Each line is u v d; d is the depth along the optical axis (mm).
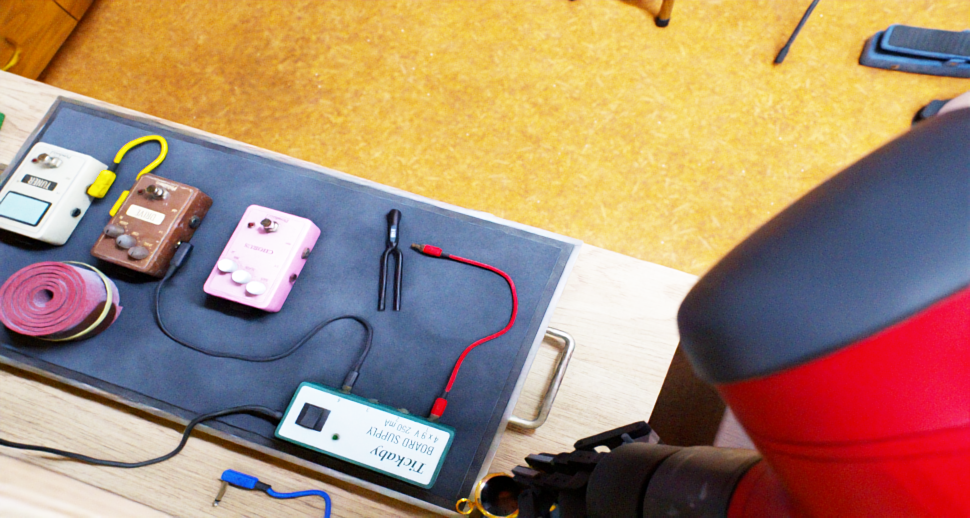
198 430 598
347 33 1635
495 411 561
